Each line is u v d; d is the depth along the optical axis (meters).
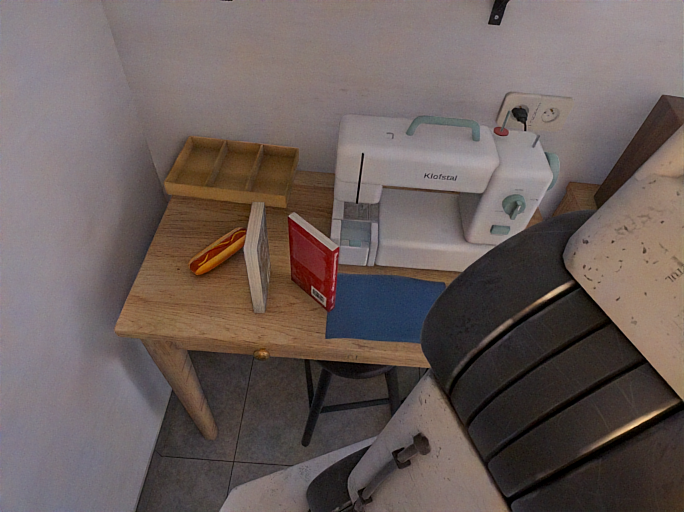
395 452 0.295
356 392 1.518
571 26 0.838
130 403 1.118
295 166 0.993
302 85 0.961
